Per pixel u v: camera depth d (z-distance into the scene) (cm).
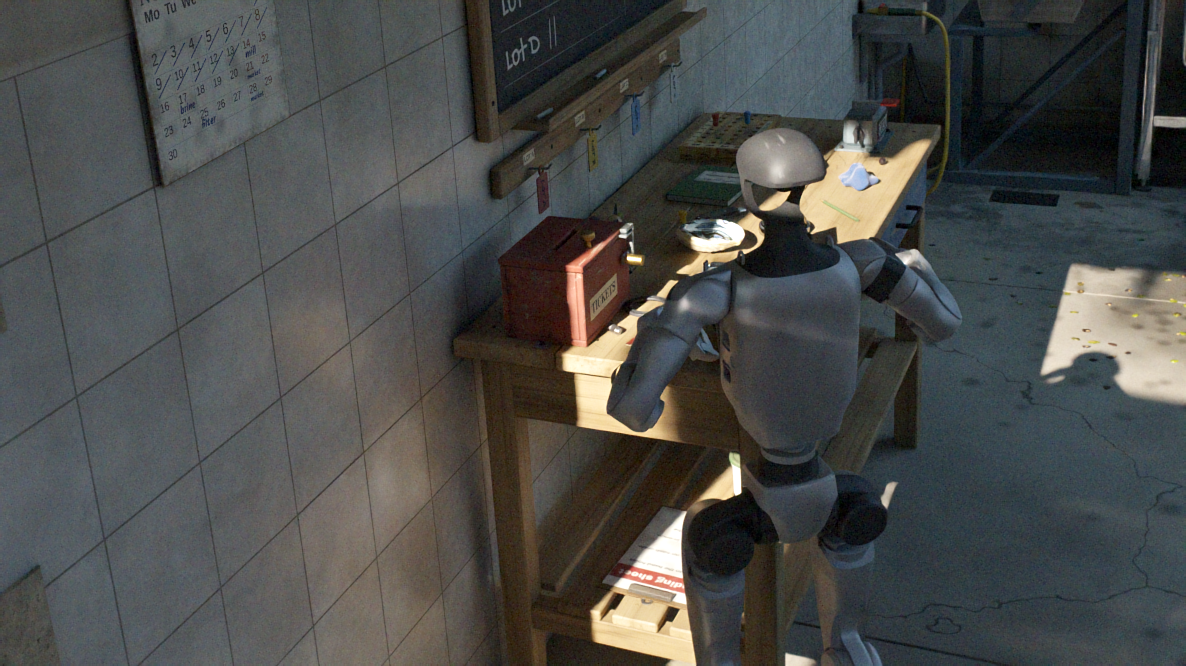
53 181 171.1
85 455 179.6
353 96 229.8
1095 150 593.8
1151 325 440.8
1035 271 485.3
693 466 324.0
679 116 373.0
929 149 349.3
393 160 242.7
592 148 308.0
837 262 217.4
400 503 253.7
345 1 225.6
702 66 386.8
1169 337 432.5
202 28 192.3
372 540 245.8
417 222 251.7
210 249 199.3
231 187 202.6
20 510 170.2
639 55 316.3
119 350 183.9
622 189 335.3
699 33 382.5
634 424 213.2
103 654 185.5
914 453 381.9
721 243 290.2
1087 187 549.2
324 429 229.4
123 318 184.1
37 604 173.1
